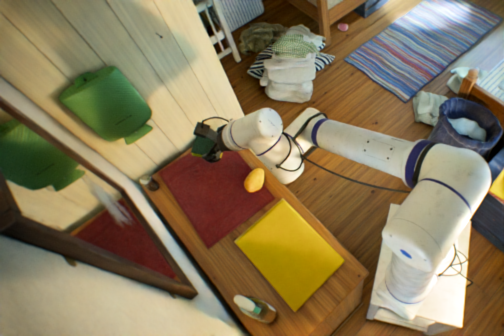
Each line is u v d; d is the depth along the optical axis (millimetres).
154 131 1432
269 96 2781
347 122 2728
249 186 1411
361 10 3286
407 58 3048
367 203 2386
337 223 2319
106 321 514
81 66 1076
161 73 1289
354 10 3359
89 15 1006
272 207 1416
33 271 450
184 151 1628
